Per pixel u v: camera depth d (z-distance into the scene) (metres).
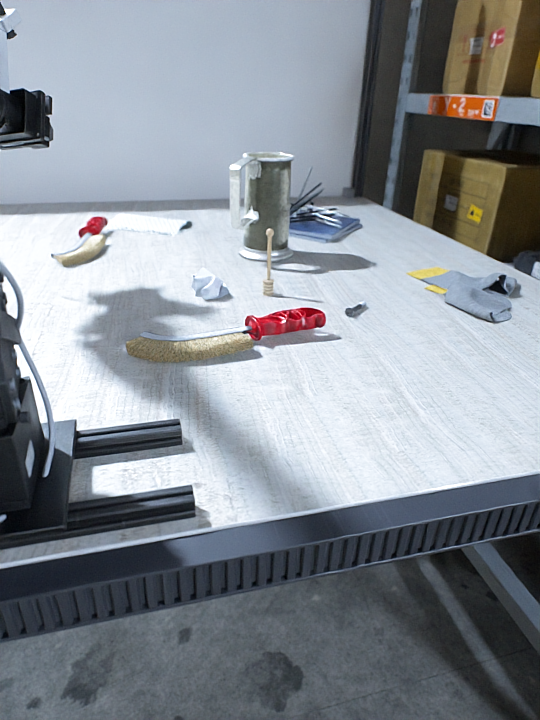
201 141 1.472
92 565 0.375
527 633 1.003
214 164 1.511
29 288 0.858
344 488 0.449
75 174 1.432
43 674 1.095
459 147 2.057
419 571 1.352
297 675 1.106
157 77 1.370
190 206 1.456
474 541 0.454
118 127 1.403
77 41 1.290
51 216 1.309
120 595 0.375
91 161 1.427
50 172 1.414
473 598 1.284
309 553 0.405
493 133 2.045
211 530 0.408
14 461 0.365
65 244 1.091
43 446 0.449
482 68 1.473
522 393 0.598
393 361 0.661
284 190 0.971
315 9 1.386
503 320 0.783
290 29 1.394
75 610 0.375
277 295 0.858
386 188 1.901
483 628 1.213
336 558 0.417
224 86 1.420
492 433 0.527
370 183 2.030
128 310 0.786
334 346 0.695
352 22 1.423
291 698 1.064
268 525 0.413
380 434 0.521
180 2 1.304
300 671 1.114
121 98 1.372
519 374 0.638
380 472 0.469
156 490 0.413
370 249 1.115
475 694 1.080
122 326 0.735
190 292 0.860
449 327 0.759
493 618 1.237
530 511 0.454
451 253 1.103
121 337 0.703
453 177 1.626
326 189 1.632
